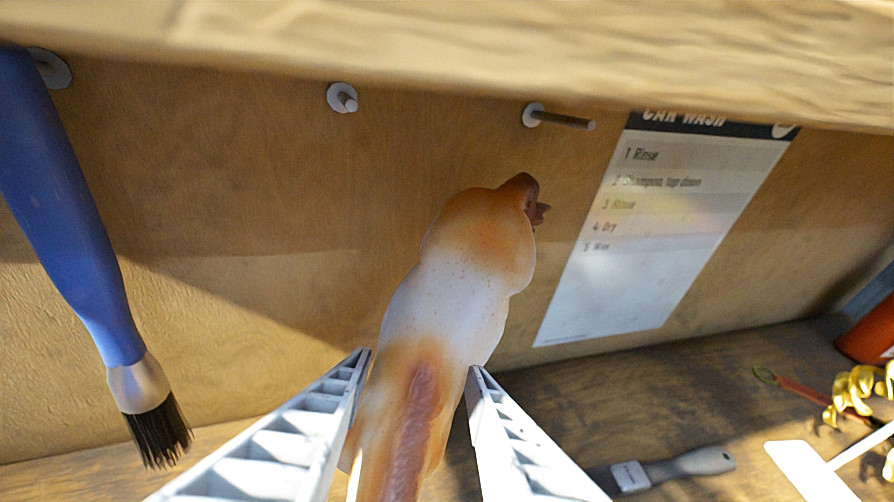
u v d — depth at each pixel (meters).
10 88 0.138
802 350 0.574
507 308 0.151
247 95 0.200
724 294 0.509
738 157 0.349
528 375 0.449
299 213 0.249
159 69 0.182
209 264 0.251
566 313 0.417
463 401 0.405
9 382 0.258
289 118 0.212
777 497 0.374
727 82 0.052
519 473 0.076
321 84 0.207
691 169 0.339
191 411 0.328
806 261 0.525
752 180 0.376
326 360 0.343
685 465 0.371
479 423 0.108
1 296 0.223
